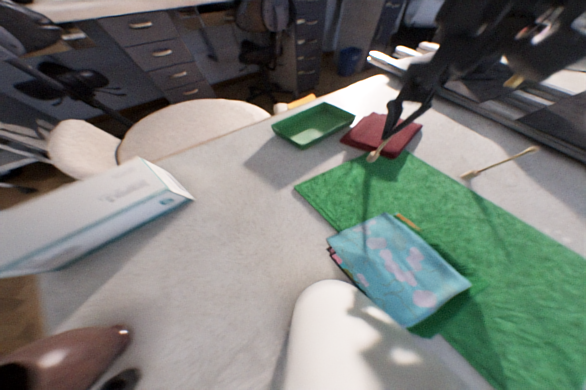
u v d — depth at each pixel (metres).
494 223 0.274
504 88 0.451
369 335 0.094
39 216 0.216
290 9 1.101
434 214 0.282
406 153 0.359
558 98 0.469
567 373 0.181
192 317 0.209
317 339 0.104
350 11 1.837
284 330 0.202
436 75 0.150
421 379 0.065
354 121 0.425
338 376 0.072
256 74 2.194
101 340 0.162
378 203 0.293
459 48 0.164
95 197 0.232
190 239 0.261
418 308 0.198
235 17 1.015
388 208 0.287
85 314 0.210
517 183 0.323
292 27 1.336
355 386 0.064
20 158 1.085
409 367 0.071
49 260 0.209
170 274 0.234
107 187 0.241
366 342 0.088
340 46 2.192
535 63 0.140
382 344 0.086
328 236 0.265
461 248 0.252
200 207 0.291
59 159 0.585
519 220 0.277
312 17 1.328
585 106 0.406
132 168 0.260
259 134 0.396
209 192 0.308
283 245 0.257
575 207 0.295
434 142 0.384
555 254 0.248
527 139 0.391
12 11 0.592
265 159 0.353
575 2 0.181
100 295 0.221
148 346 0.194
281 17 1.043
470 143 0.383
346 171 0.331
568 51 0.129
